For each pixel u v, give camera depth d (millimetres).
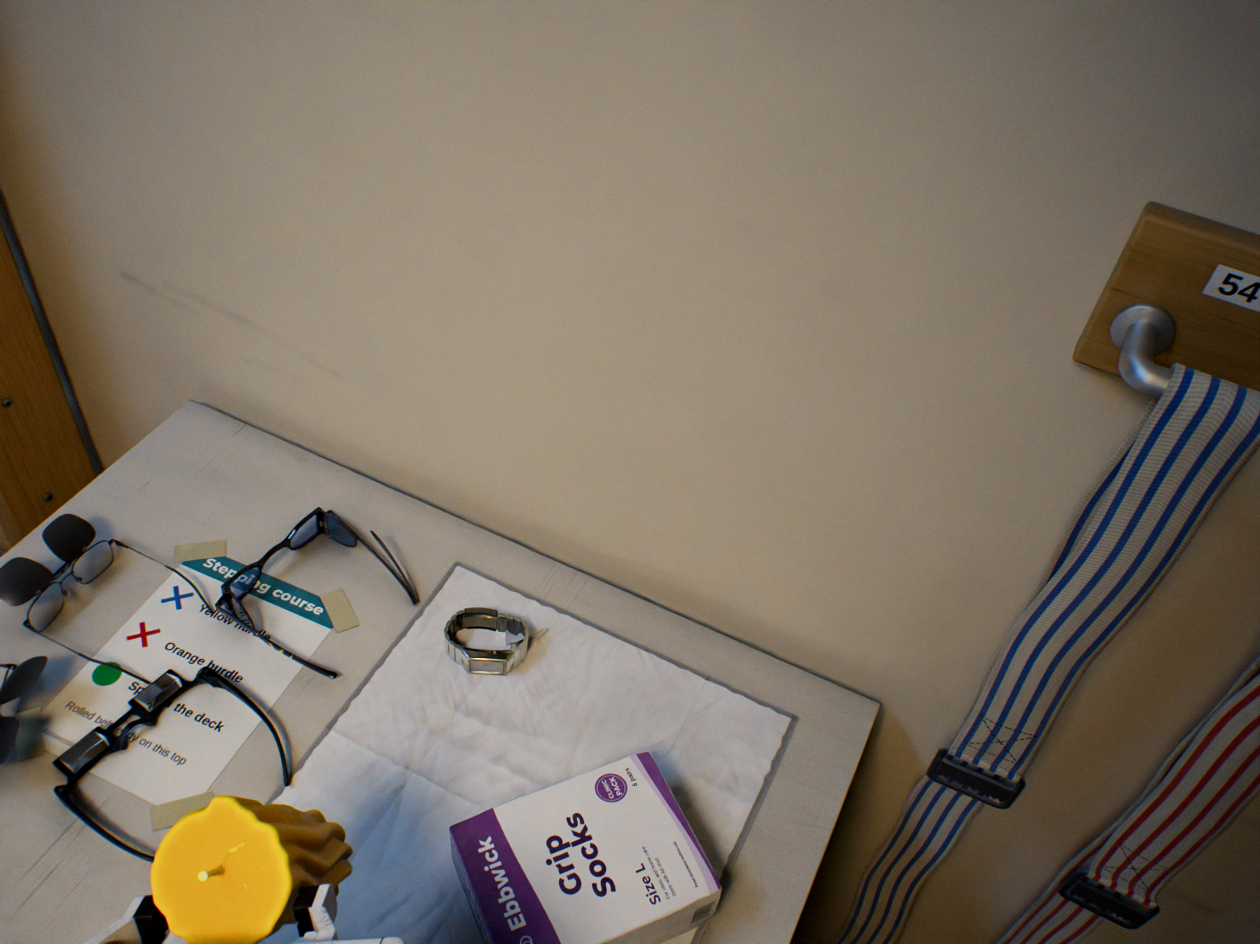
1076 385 631
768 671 882
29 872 718
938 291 633
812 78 584
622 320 759
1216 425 525
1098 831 881
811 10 561
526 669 863
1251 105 496
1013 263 600
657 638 896
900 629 833
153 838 742
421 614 892
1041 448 670
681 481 837
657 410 800
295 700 827
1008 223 587
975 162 573
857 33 558
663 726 837
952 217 599
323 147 781
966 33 533
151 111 838
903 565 788
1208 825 705
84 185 939
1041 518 704
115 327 1064
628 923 675
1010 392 654
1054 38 516
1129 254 548
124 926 491
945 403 681
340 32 707
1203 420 527
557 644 882
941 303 637
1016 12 517
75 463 1204
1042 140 550
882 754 946
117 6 782
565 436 865
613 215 704
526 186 720
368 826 761
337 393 967
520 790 790
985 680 752
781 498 800
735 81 605
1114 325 573
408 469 993
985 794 789
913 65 555
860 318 669
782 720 850
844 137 598
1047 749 845
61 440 1171
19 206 1005
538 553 949
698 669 878
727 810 793
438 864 746
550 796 730
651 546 905
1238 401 519
